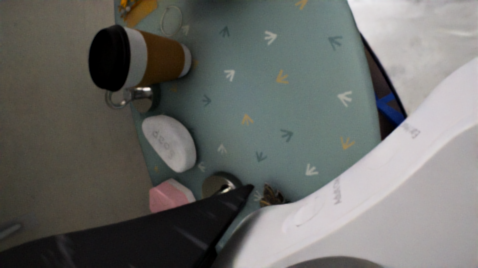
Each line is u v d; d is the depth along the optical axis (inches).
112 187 12.54
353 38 5.93
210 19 8.49
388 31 7.38
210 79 9.26
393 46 7.47
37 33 8.76
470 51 5.92
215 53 8.80
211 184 9.97
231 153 9.64
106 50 6.27
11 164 7.46
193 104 10.13
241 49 8.13
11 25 7.95
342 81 6.49
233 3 7.75
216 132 9.80
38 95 8.89
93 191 11.37
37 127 8.78
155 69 7.57
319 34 6.46
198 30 8.95
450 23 6.00
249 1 7.40
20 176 7.70
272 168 8.71
